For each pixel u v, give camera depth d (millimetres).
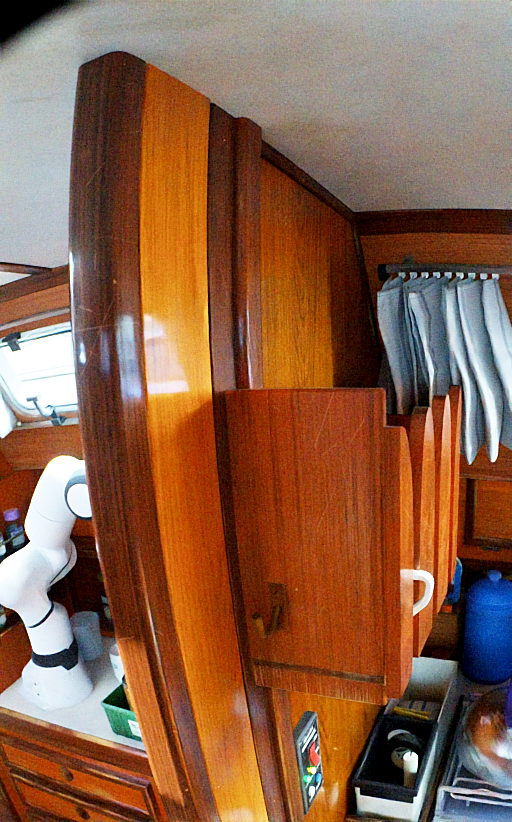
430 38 269
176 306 391
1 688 1362
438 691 1356
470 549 1455
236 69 300
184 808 510
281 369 601
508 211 661
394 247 746
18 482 1348
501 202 637
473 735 1064
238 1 208
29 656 1466
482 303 734
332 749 925
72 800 1311
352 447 485
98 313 324
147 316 361
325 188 601
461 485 1390
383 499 499
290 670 600
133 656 441
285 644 588
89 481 381
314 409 478
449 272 745
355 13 236
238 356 493
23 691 1364
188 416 437
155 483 412
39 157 381
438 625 1418
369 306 826
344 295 737
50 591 1477
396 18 243
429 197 637
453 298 720
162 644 445
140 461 389
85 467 377
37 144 351
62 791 1325
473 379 800
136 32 220
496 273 727
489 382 802
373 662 572
